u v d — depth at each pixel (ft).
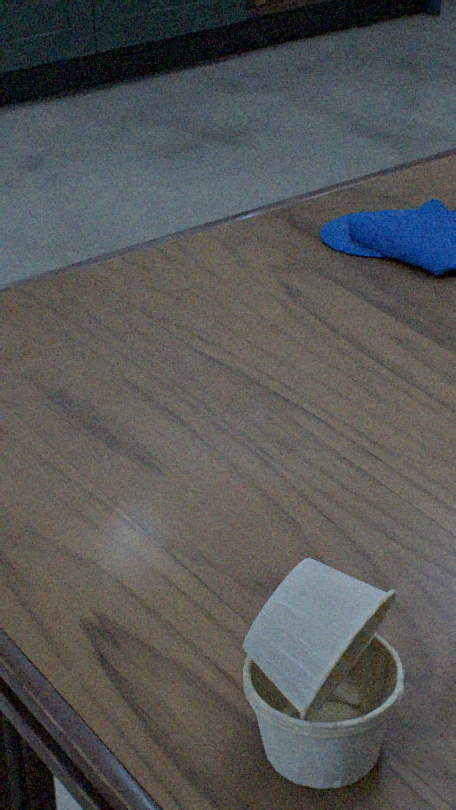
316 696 2.192
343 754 2.127
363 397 3.082
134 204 9.868
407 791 2.171
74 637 2.468
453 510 2.747
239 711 2.316
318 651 2.048
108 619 2.505
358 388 3.112
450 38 12.566
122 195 9.992
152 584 2.581
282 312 3.395
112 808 2.267
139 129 10.974
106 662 2.415
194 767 2.218
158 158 10.512
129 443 2.953
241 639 2.457
